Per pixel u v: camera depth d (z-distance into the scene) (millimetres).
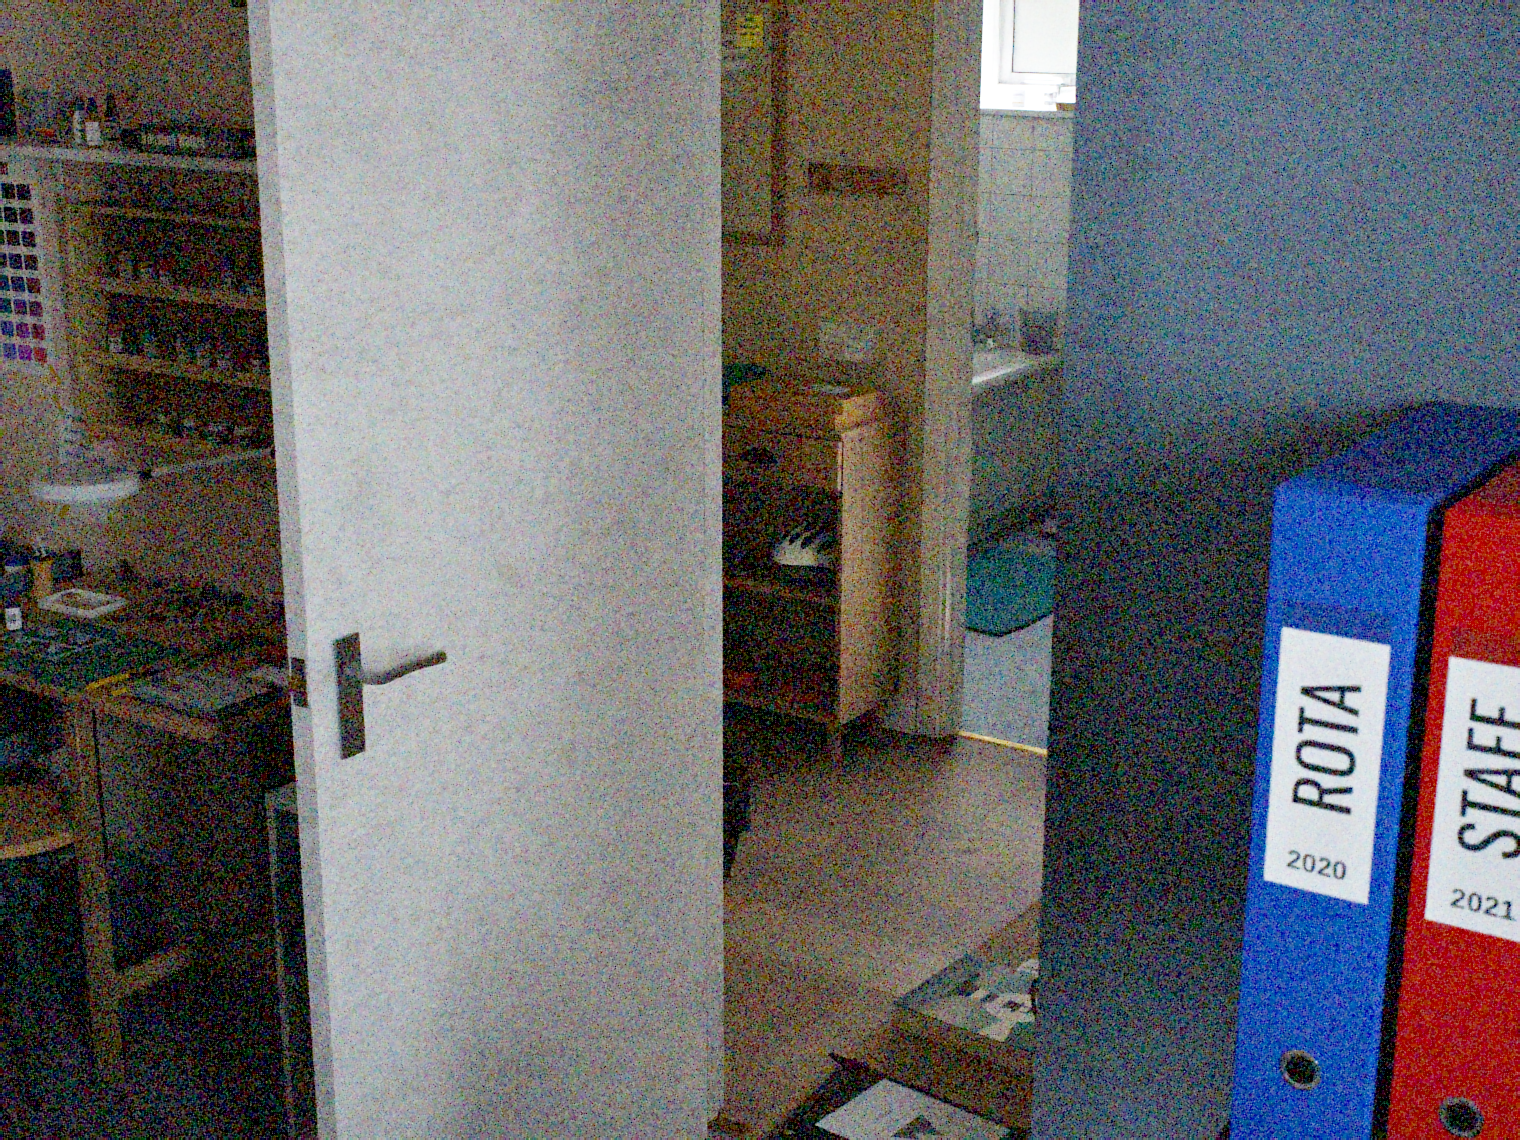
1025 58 7159
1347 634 1014
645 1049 3145
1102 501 1364
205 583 3724
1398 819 1028
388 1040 2645
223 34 3391
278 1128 3378
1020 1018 1904
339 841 2513
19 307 3839
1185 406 1317
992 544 6801
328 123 2320
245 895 3861
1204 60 1259
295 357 2332
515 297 2630
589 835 2940
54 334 3802
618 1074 3094
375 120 2379
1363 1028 1057
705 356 3052
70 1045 3637
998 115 7044
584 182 2709
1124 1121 1463
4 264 3835
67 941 3606
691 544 3041
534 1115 2933
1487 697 982
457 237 2524
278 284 2311
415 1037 2689
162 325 3624
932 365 4853
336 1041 2564
